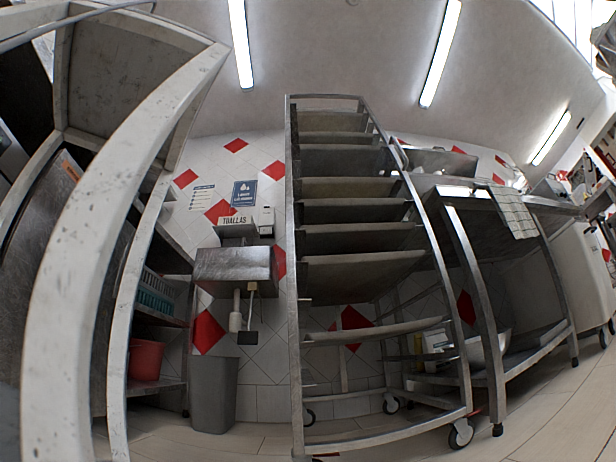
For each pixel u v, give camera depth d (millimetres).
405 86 1647
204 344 1073
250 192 1624
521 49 870
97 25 132
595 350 259
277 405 923
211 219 1503
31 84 154
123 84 257
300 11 1087
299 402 400
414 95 1720
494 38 925
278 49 1375
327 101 1842
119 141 99
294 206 700
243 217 1337
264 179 1700
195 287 1157
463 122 1909
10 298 165
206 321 1141
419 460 346
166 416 745
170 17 934
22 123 214
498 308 1130
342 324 1144
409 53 1344
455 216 633
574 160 1611
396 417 754
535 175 2459
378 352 1058
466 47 1135
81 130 301
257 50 1366
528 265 754
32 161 196
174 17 947
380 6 1001
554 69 814
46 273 52
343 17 1127
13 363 127
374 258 605
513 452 175
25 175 182
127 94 277
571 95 929
